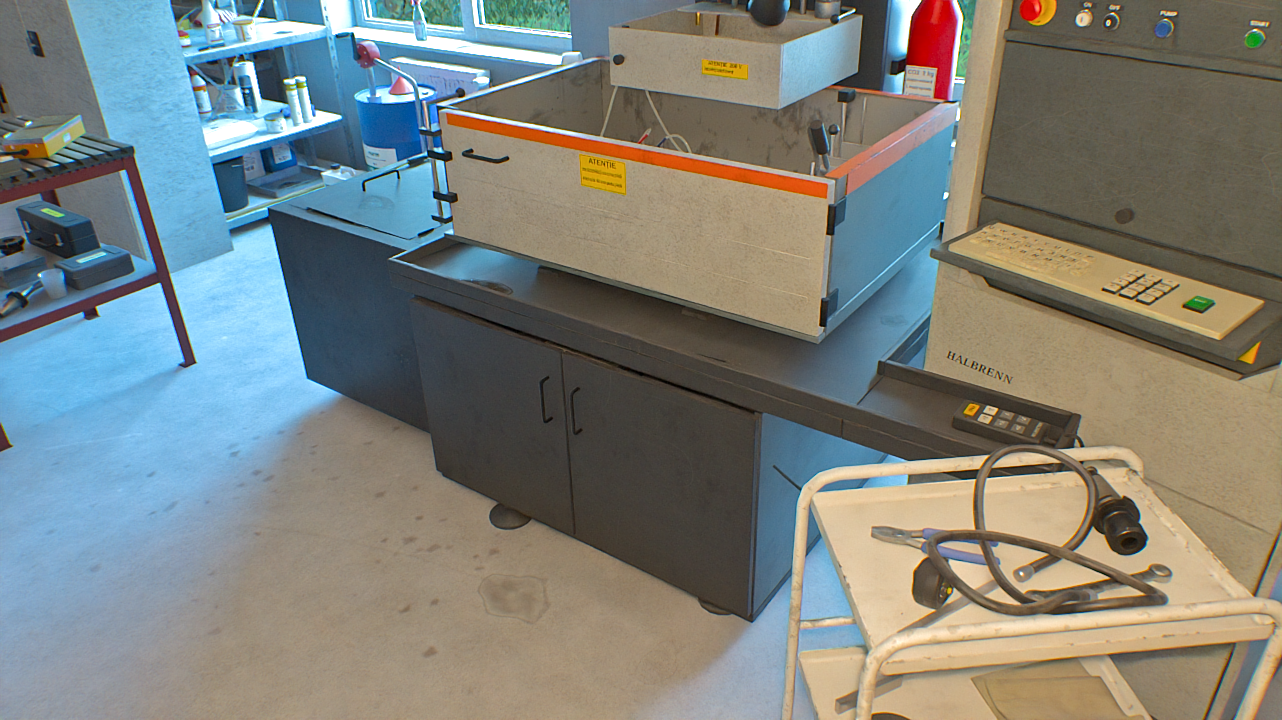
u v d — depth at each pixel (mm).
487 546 2620
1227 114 1413
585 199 2139
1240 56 1385
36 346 3746
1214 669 1711
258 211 4786
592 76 2782
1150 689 1832
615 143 2024
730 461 2045
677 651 2267
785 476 2074
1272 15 1338
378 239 2727
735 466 2042
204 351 3674
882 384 1892
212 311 3989
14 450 3098
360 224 2829
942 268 1897
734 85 2233
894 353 1942
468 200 2377
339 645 2310
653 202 2025
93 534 2708
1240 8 1365
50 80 4065
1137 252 1601
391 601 2439
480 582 2494
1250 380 1494
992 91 1687
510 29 4769
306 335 3182
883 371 1915
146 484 2914
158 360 3619
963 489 1400
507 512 2701
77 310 3179
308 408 3284
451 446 2678
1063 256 1580
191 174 4308
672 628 2333
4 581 2542
